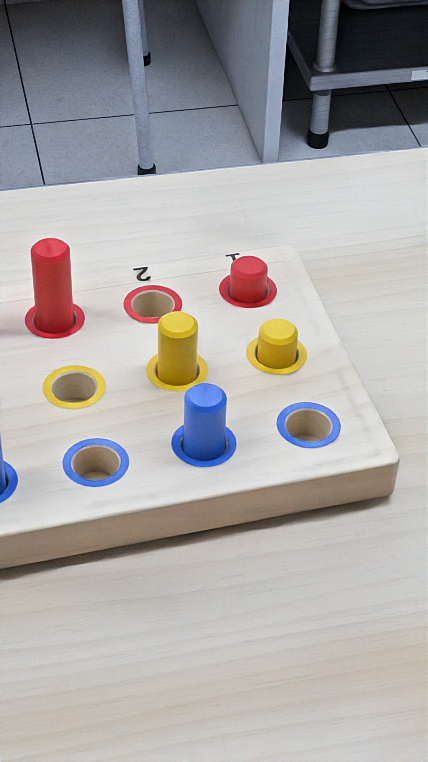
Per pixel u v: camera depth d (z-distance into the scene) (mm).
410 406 714
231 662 596
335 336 711
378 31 2184
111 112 2248
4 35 2415
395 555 642
